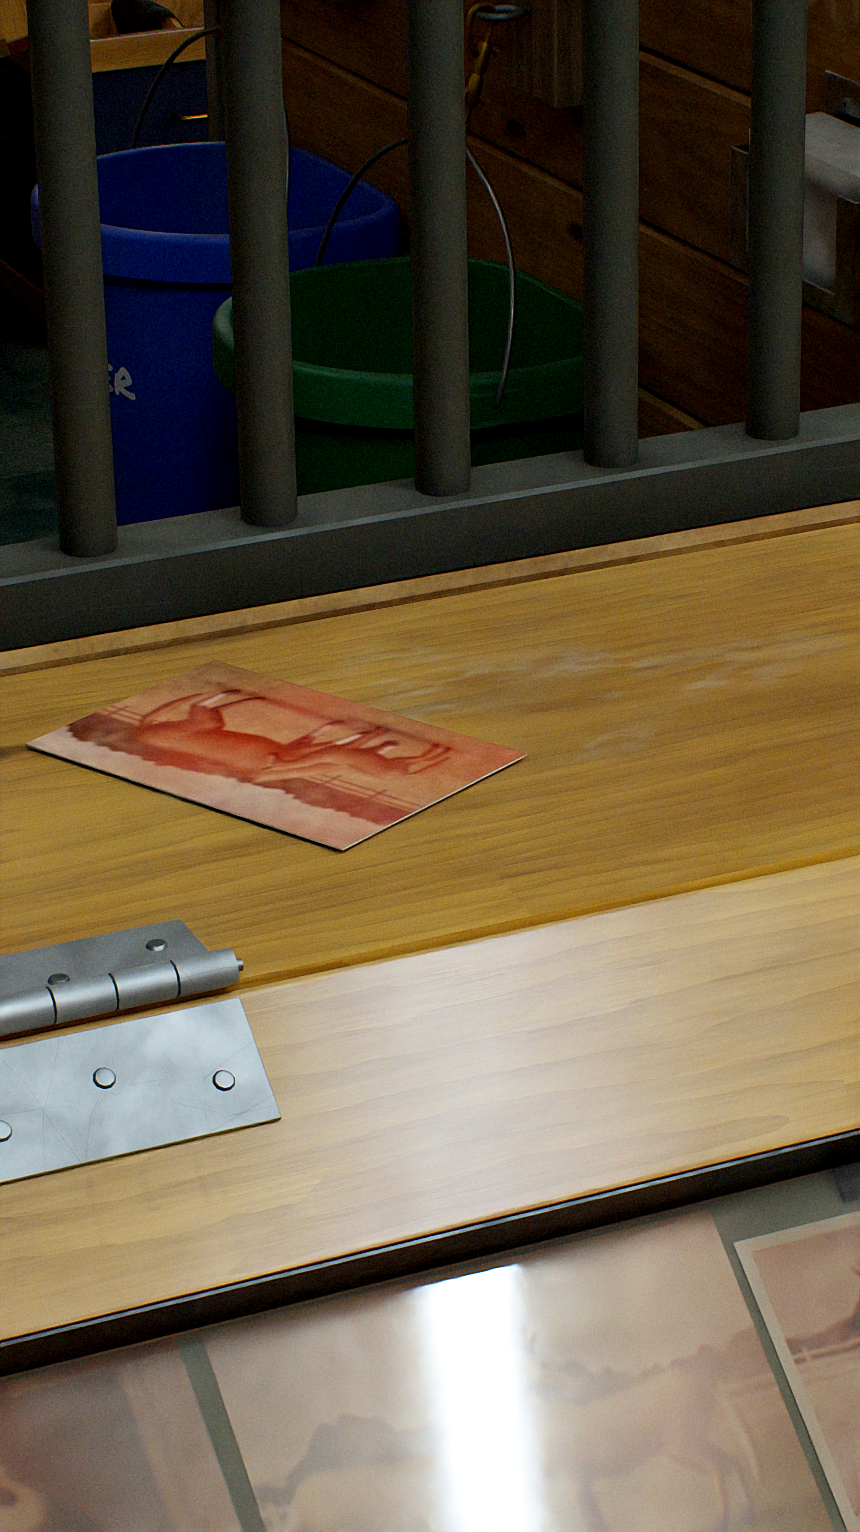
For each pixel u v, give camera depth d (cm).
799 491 161.3
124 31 620.9
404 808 132.3
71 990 118.1
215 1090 118.7
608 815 132.0
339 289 319.6
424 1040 121.6
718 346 289.4
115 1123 117.3
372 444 294.5
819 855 128.9
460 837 130.6
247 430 151.1
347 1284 119.5
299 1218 117.5
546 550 157.1
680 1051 123.7
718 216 285.3
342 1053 120.7
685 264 292.0
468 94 300.0
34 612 148.5
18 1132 116.3
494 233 323.4
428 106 148.9
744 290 283.9
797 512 161.7
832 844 129.4
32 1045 117.9
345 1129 119.4
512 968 123.7
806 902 127.7
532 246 316.9
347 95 347.6
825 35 266.0
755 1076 124.0
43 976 120.9
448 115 149.1
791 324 159.2
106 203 355.0
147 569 149.8
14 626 148.3
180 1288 115.4
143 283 332.5
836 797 133.0
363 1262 118.0
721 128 282.4
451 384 153.5
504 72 315.4
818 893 128.0
